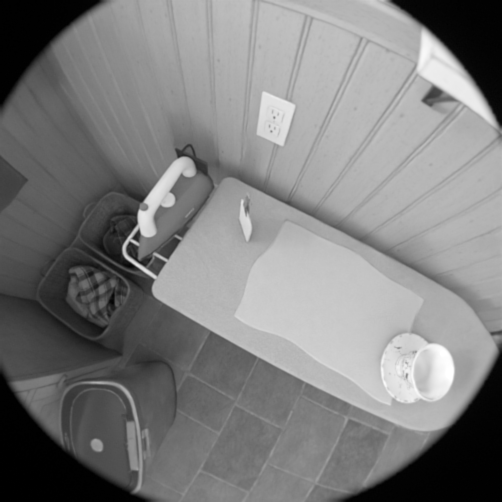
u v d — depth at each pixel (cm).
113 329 114.5
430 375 48.2
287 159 57.5
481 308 67.4
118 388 69.6
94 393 68.4
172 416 112.0
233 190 65.8
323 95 39.1
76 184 115.8
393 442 119.3
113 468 60.6
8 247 93.2
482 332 56.7
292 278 58.7
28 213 96.7
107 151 110.6
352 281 59.4
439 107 30.7
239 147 62.4
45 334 92.9
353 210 62.1
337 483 110.9
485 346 55.4
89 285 126.5
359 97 36.3
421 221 52.2
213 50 41.3
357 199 57.3
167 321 135.5
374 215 59.1
